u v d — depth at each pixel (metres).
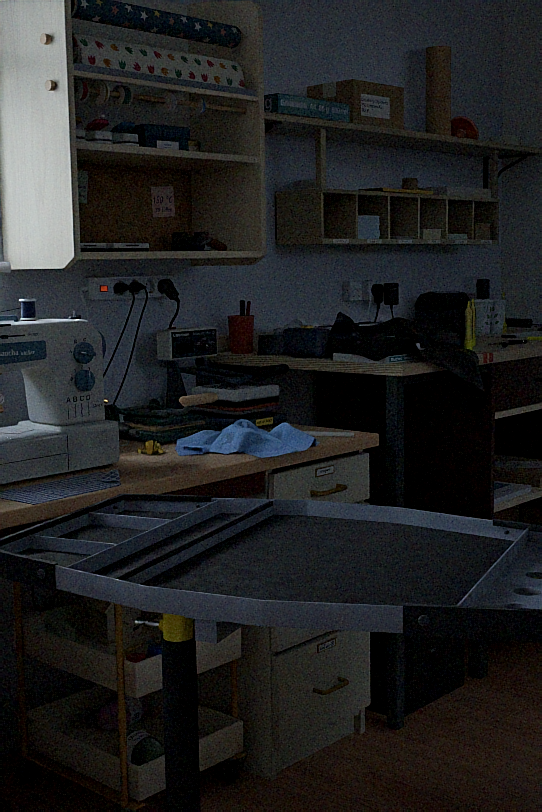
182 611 1.327
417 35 3.585
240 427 2.362
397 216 3.419
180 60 2.518
